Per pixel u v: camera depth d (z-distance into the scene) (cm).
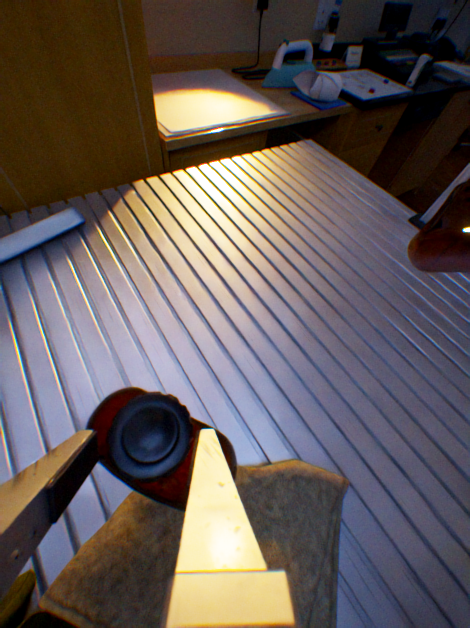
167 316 46.2
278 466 32.9
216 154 88.6
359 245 63.4
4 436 33.7
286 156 82.9
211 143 84.3
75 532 30.2
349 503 33.9
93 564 26.4
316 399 41.5
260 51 117.0
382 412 41.3
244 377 42.2
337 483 33.1
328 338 47.4
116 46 51.6
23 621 23.5
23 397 36.4
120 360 40.9
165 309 46.9
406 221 70.7
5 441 33.4
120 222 58.0
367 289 55.1
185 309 47.4
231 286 51.5
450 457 38.5
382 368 45.3
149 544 27.2
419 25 161.7
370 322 50.7
